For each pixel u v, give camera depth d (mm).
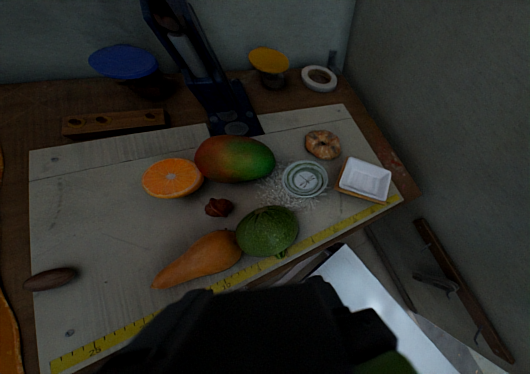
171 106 373
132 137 295
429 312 829
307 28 468
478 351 602
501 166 317
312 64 575
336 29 506
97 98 332
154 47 359
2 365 177
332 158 408
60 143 284
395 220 761
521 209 315
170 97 381
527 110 256
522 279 363
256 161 282
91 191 247
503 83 268
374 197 345
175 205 274
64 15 268
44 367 172
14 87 293
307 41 500
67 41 294
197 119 380
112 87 350
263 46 459
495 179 335
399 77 439
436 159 440
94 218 237
